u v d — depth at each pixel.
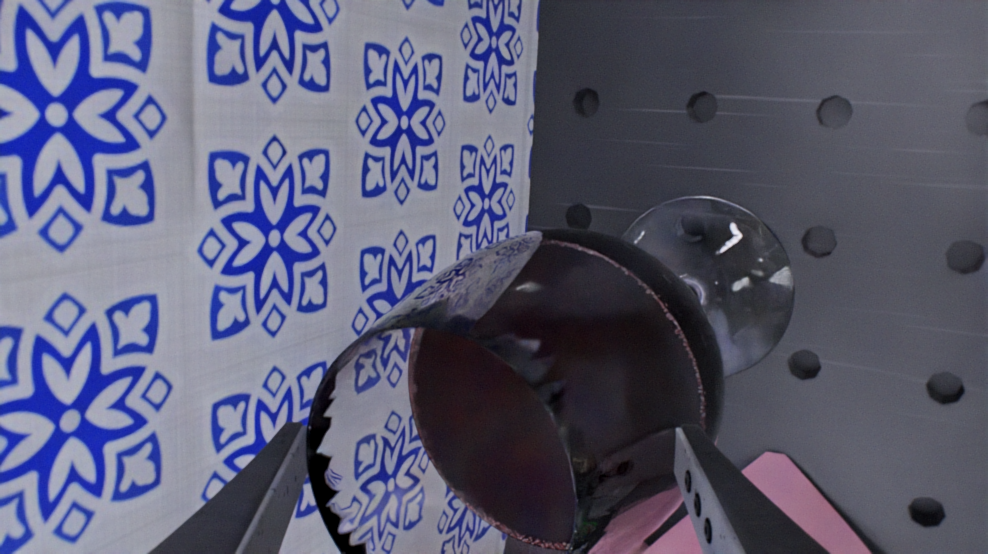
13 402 0.166
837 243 0.323
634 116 0.353
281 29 0.222
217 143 0.206
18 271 0.164
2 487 0.166
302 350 0.246
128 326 0.189
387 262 0.282
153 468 0.201
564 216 0.374
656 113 0.349
